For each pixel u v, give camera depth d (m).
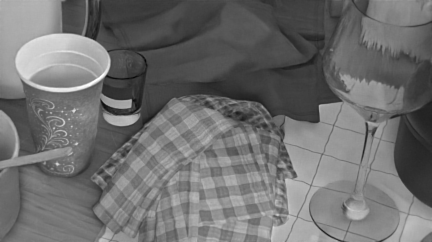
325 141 0.985
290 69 1.057
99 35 1.097
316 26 1.124
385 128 1.006
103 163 0.944
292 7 1.157
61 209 0.895
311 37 1.097
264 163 0.898
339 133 0.996
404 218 0.912
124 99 0.960
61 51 0.910
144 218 0.866
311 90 1.025
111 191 0.889
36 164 0.937
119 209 0.879
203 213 0.862
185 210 0.858
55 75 0.921
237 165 0.894
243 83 1.030
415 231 0.900
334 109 1.024
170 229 0.851
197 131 0.894
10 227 0.864
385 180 0.949
